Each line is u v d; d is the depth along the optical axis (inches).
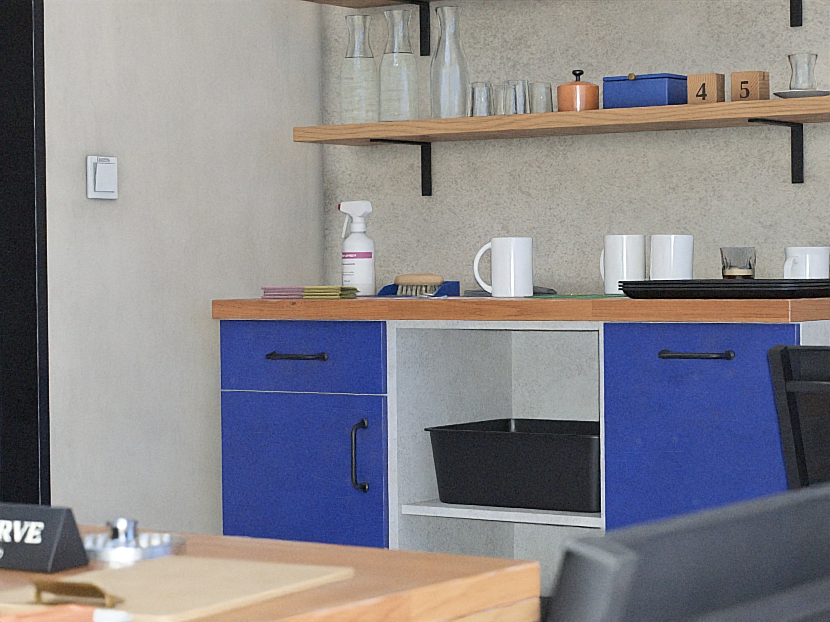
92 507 168.70
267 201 186.77
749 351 149.24
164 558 62.59
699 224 171.94
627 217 175.67
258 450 174.45
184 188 177.73
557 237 179.51
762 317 147.54
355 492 168.94
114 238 170.76
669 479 153.03
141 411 173.40
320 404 170.74
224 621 52.75
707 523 40.43
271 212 187.23
